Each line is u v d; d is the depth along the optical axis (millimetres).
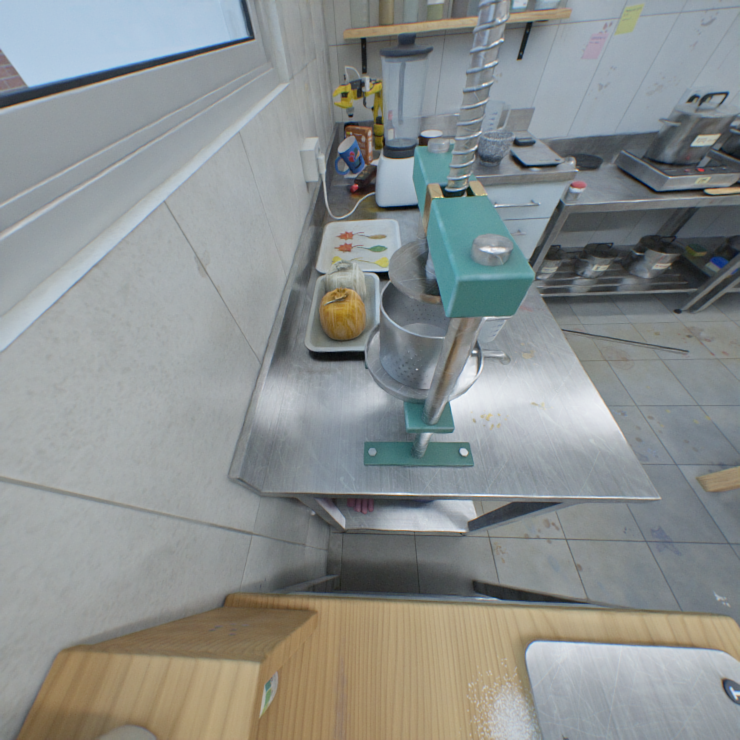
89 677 155
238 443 381
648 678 269
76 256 200
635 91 1328
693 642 294
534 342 571
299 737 272
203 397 311
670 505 1100
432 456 435
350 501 1042
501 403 491
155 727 143
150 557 236
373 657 302
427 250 285
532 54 1241
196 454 298
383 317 302
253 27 544
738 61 1241
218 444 340
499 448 442
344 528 994
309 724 276
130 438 218
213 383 331
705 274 1639
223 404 352
